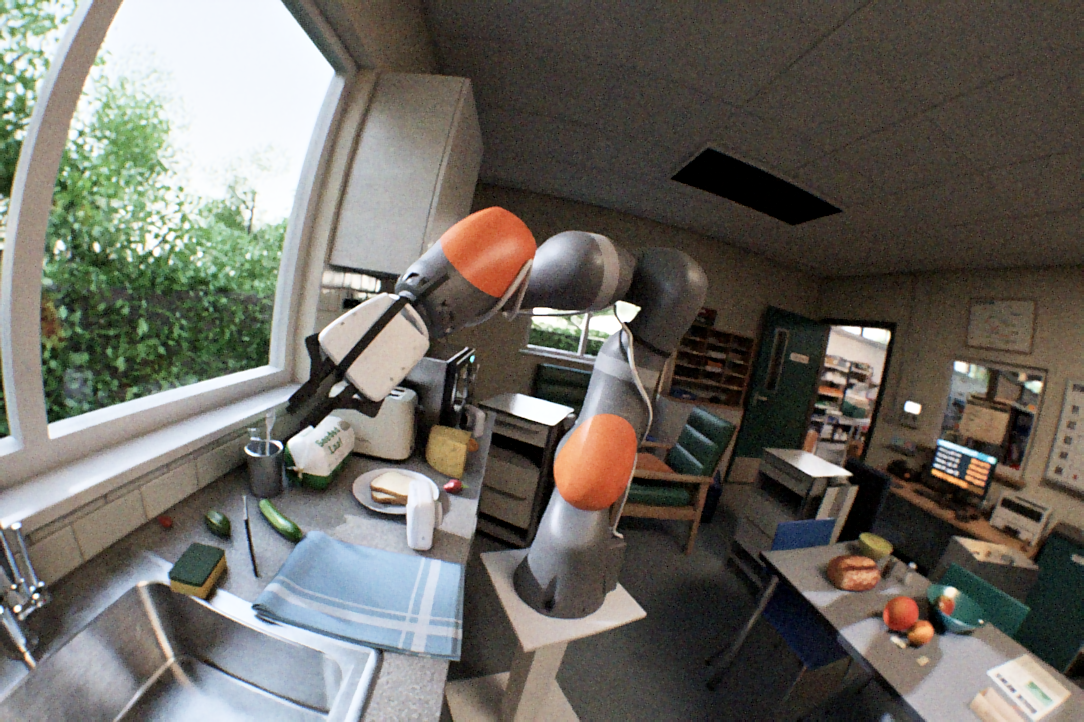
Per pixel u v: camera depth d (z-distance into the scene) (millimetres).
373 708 274
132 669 197
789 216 2201
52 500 186
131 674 191
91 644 151
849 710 758
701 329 3335
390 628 401
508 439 2186
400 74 928
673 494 2098
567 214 3270
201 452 538
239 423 637
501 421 1850
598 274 526
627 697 1010
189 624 304
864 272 2772
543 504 2037
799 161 1538
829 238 2370
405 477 820
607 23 1009
